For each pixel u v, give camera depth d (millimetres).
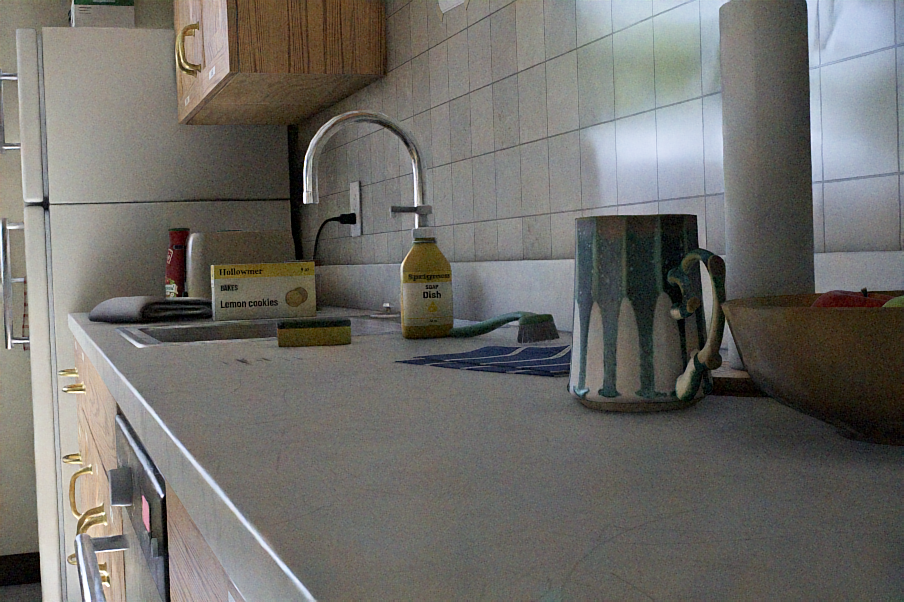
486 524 497
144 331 2204
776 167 920
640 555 437
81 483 3120
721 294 783
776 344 645
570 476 598
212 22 2632
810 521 481
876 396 612
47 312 3236
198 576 783
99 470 2094
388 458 671
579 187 1677
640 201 1511
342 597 396
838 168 1138
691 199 1394
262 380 1151
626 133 1539
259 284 2461
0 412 4049
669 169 1439
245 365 1331
